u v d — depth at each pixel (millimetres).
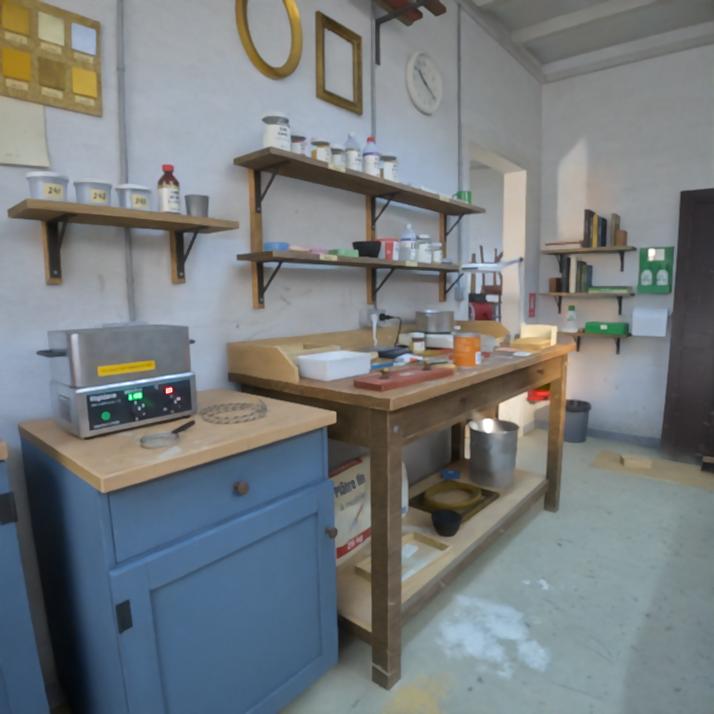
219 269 1598
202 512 1002
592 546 2129
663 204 3268
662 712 1226
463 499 2257
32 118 1134
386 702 1309
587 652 1476
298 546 1211
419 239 2339
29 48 1100
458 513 1956
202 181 1520
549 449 2455
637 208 3379
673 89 3132
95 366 1006
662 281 3264
